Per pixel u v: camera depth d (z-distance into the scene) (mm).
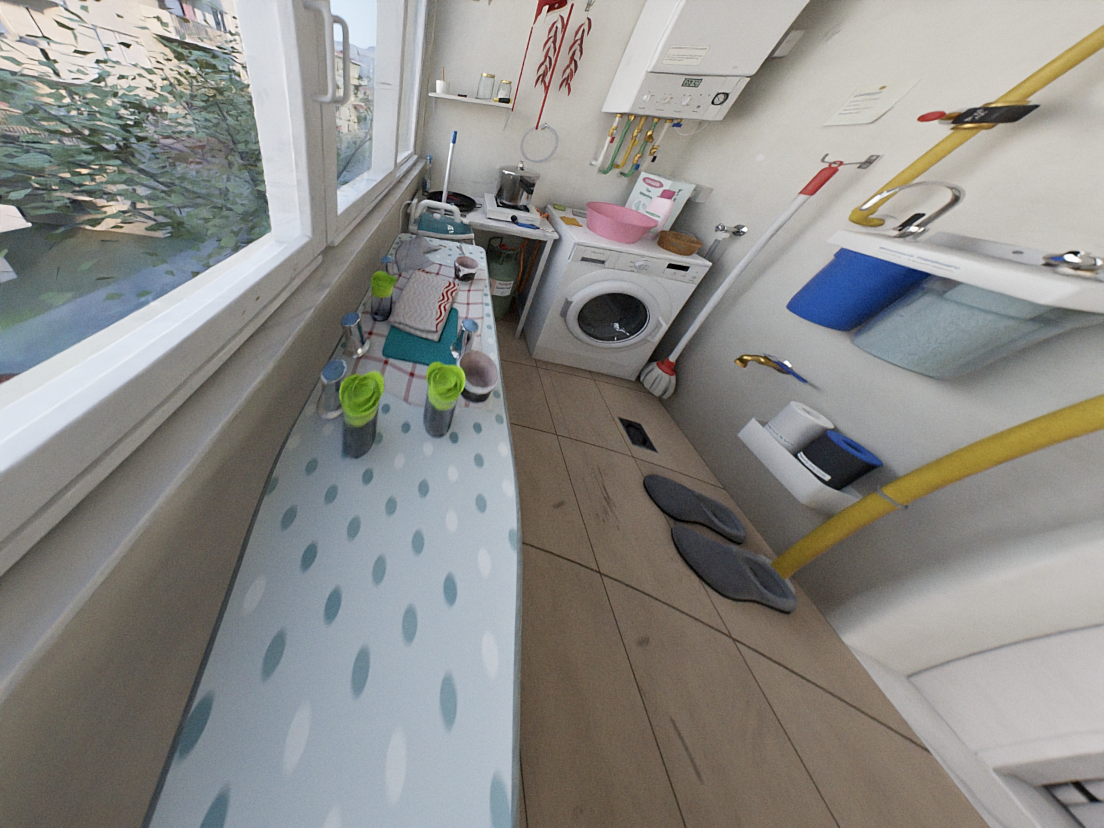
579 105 1571
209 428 296
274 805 252
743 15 1150
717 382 1277
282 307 448
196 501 367
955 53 955
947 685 972
